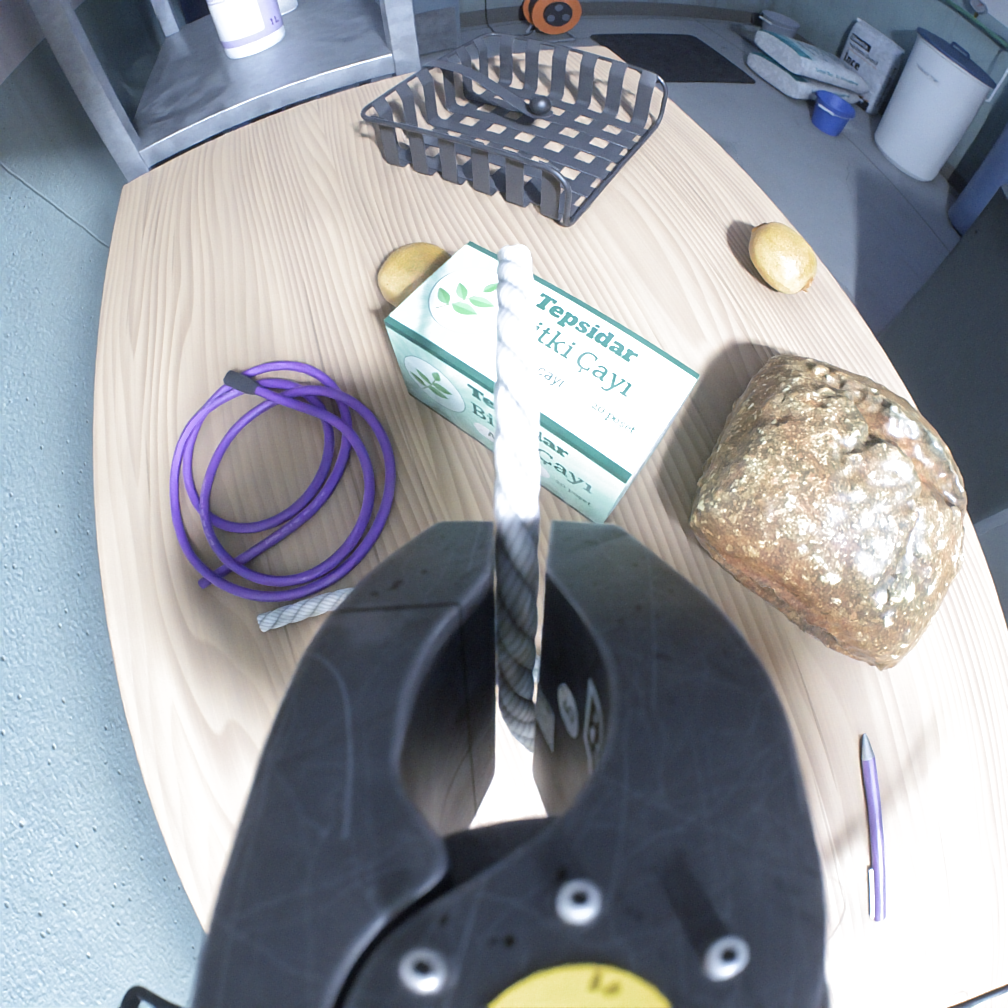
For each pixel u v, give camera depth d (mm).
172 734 254
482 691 104
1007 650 250
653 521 289
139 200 405
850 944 196
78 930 138
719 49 1999
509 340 122
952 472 208
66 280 331
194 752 251
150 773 246
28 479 253
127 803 239
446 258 303
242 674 266
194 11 1242
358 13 496
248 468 305
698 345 325
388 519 293
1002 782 218
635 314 333
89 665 264
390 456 298
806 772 240
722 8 2097
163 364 333
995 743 229
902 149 1591
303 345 331
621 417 227
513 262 139
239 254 363
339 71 436
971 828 211
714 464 258
